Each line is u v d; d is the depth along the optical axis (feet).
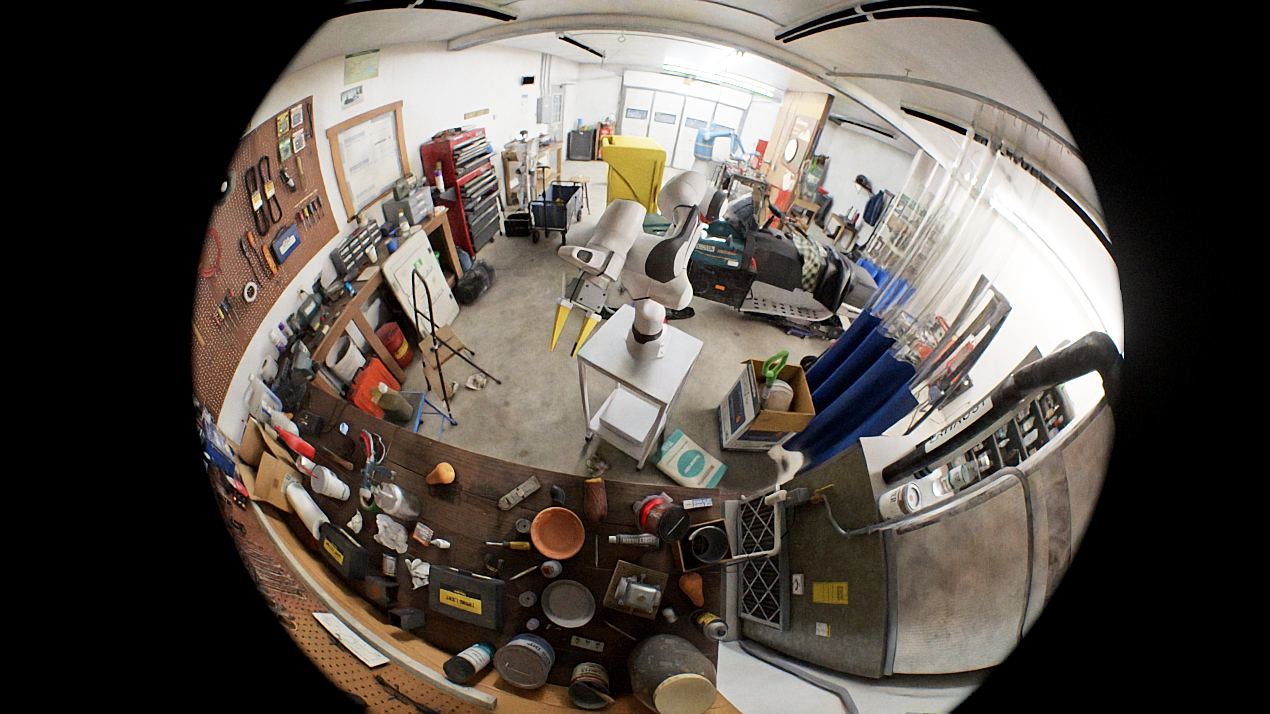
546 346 7.435
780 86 10.544
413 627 0.968
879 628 0.987
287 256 1.927
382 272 4.327
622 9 3.629
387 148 4.090
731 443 5.964
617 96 16.799
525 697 0.818
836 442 4.931
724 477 5.917
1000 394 0.891
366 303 5.220
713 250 6.907
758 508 3.590
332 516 1.353
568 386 6.781
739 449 6.266
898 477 1.739
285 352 2.231
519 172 10.928
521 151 9.974
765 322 9.670
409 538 1.715
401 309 6.413
